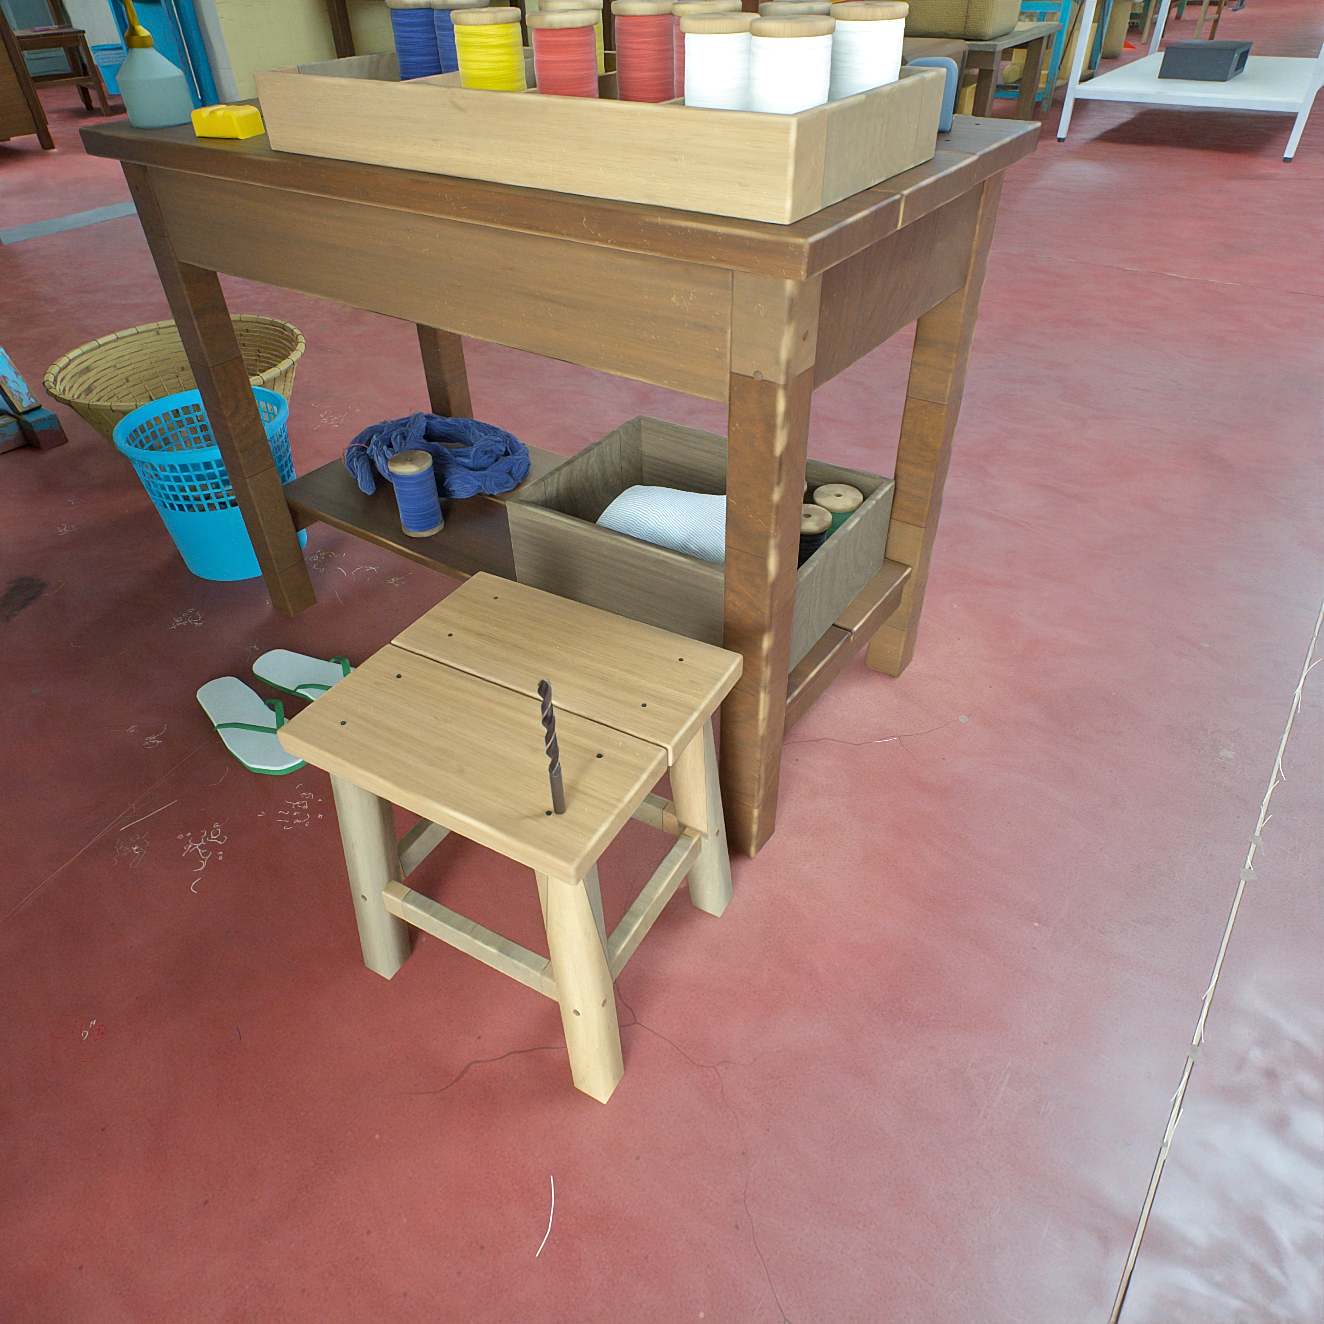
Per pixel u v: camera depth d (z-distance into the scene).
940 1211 0.827
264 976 1.032
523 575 1.244
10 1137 0.902
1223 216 3.317
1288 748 1.258
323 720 0.819
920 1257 0.799
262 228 1.065
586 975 0.808
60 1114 0.918
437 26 0.976
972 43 4.042
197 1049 0.967
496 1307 0.780
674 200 0.732
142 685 1.436
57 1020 0.997
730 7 0.808
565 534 1.152
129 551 1.747
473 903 1.100
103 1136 0.900
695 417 2.135
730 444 0.825
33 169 4.621
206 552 1.616
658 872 0.944
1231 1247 0.798
